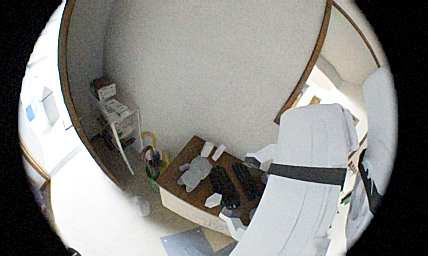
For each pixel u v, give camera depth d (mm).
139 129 870
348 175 307
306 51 253
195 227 823
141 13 378
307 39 224
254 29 301
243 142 569
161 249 498
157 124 776
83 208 364
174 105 626
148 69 571
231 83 451
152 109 720
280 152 89
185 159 503
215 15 316
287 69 329
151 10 358
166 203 631
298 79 325
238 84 441
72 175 513
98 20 350
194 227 821
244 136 550
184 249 531
